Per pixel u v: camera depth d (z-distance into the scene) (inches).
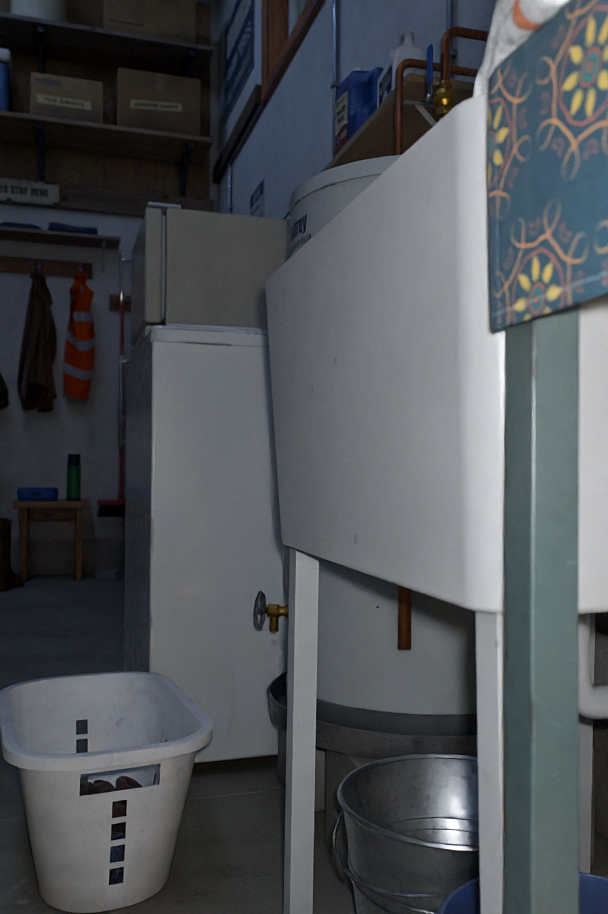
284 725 54.67
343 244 30.53
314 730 41.60
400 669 50.52
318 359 34.12
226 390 67.19
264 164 156.93
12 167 190.13
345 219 30.20
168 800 47.25
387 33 97.93
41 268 188.05
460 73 65.04
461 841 43.62
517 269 18.38
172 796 47.44
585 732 46.21
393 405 26.74
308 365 35.50
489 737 22.51
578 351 19.28
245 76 173.24
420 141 23.89
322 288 33.15
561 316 19.15
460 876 33.98
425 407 24.43
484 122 21.16
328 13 119.81
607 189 15.32
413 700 50.37
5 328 189.75
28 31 180.69
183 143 188.60
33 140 187.90
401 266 25.60
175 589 65.89
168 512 65.77
